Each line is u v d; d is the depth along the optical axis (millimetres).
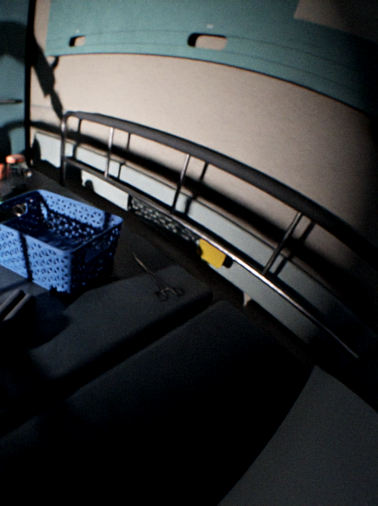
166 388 426
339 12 174
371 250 361
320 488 248
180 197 706
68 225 605
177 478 340
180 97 541
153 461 349
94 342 454
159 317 527
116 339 469
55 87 816
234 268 698
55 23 564
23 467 309
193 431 388
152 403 405
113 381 415
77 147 901
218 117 512
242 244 642
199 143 590
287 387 480
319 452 290
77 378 427
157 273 617
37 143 1078
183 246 795
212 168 606
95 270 542
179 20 367
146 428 378
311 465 277
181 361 467
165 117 608
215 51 379
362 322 494
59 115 895
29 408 380
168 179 725
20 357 406
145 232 916
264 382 476
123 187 751
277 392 467
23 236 430
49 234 630
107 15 451
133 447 356
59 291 499
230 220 643
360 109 277
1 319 416
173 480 338
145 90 592
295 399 466
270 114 426
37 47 732
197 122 557
